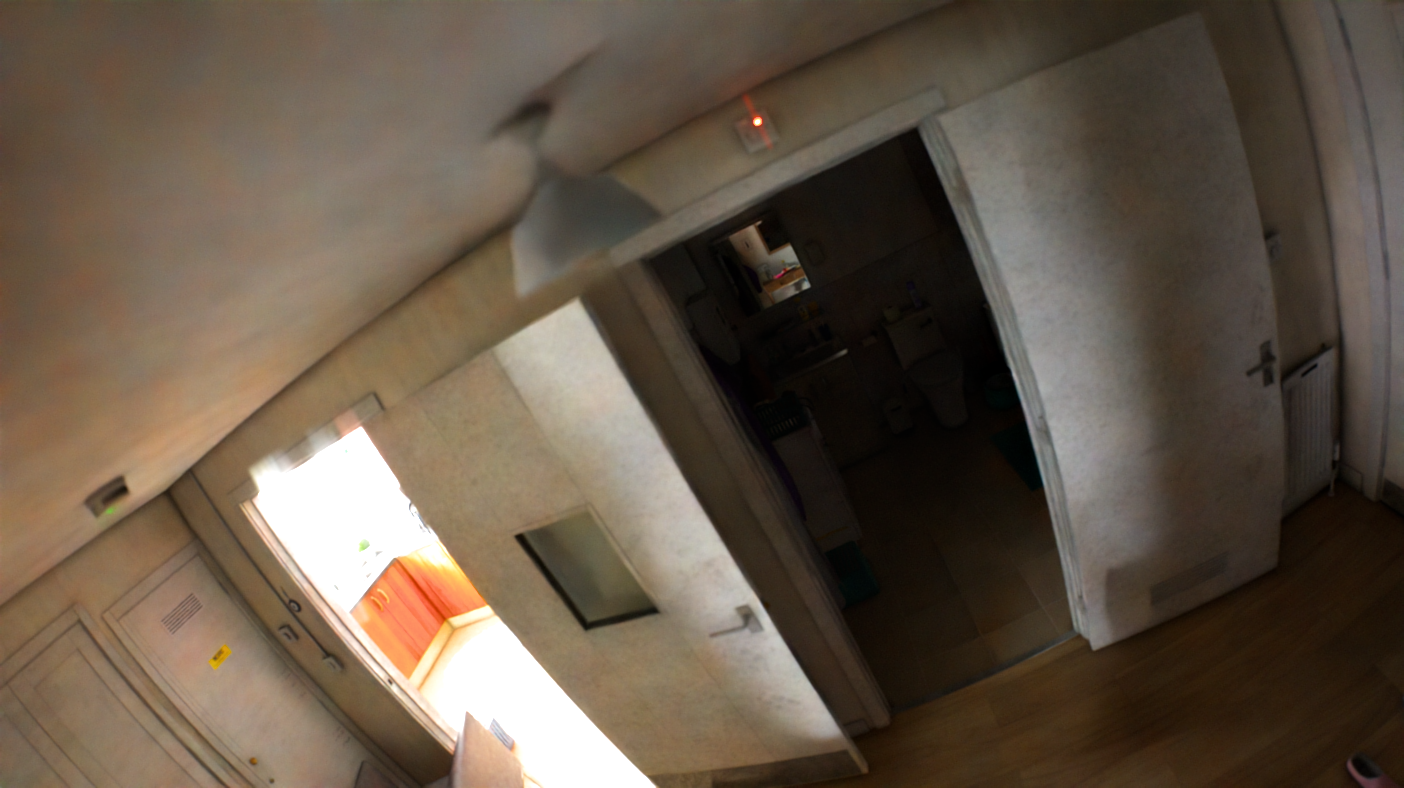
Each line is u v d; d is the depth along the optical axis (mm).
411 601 4327
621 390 1430
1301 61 1100
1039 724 1673
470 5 347
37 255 225
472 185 866
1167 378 1385
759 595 1632
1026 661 1949
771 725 1834
